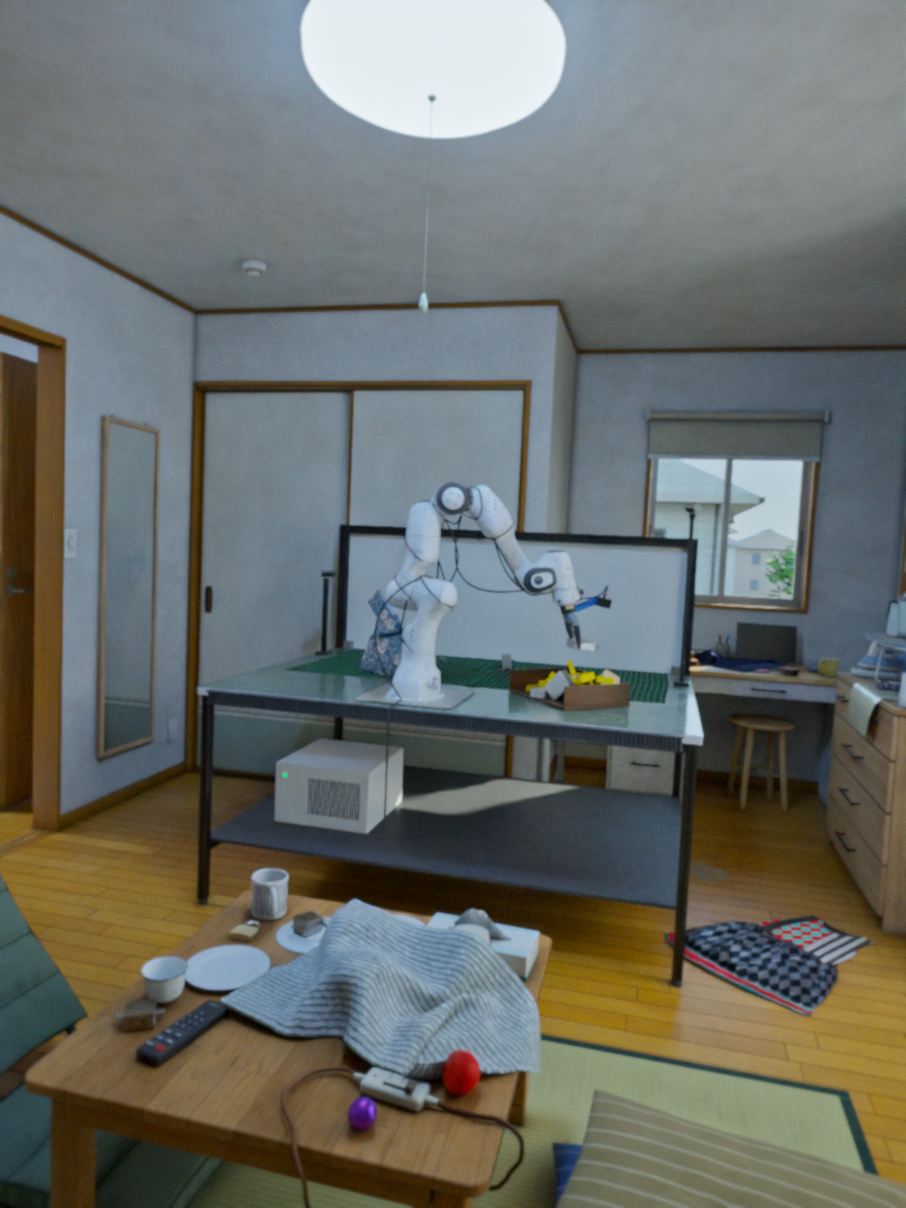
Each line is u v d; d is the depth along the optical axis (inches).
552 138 88.73
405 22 63.41
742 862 133.38
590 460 182.59
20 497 141.33
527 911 111.82
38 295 122.66
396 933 63.88
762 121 83.37
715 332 162.58
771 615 175.19
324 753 122.40
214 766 170.44
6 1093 71.44
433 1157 45.07
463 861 105.34
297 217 113.79
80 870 118.64
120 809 145.29
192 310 161.89
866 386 168.35
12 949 75.34
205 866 108.71
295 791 116.08
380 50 66.24
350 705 100.47
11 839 128.86
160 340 152.84
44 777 132.90
